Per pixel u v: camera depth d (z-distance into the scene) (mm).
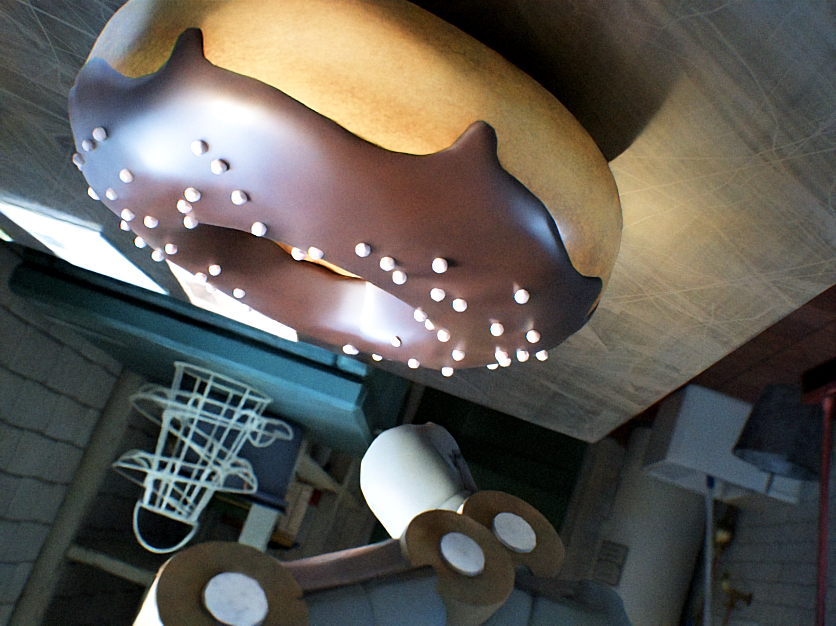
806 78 133
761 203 172
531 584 111
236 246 189
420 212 135
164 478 1245
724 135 154
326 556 106
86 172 168
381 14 134
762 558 3730
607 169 155
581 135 149
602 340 289
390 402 1569
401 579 99
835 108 137
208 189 143
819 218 169
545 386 377
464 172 133
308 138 129
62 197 358
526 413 446
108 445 1874
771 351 3024
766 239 185
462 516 111
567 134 145
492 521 127
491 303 150
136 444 2160
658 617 4273
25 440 1605
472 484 136
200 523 2830
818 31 123
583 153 147
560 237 144
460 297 149
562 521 5284
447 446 137
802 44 126
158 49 138
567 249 147
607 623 108
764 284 206
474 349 175
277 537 2675
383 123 130
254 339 1173
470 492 130
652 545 4334
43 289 1176
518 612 105
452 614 102
